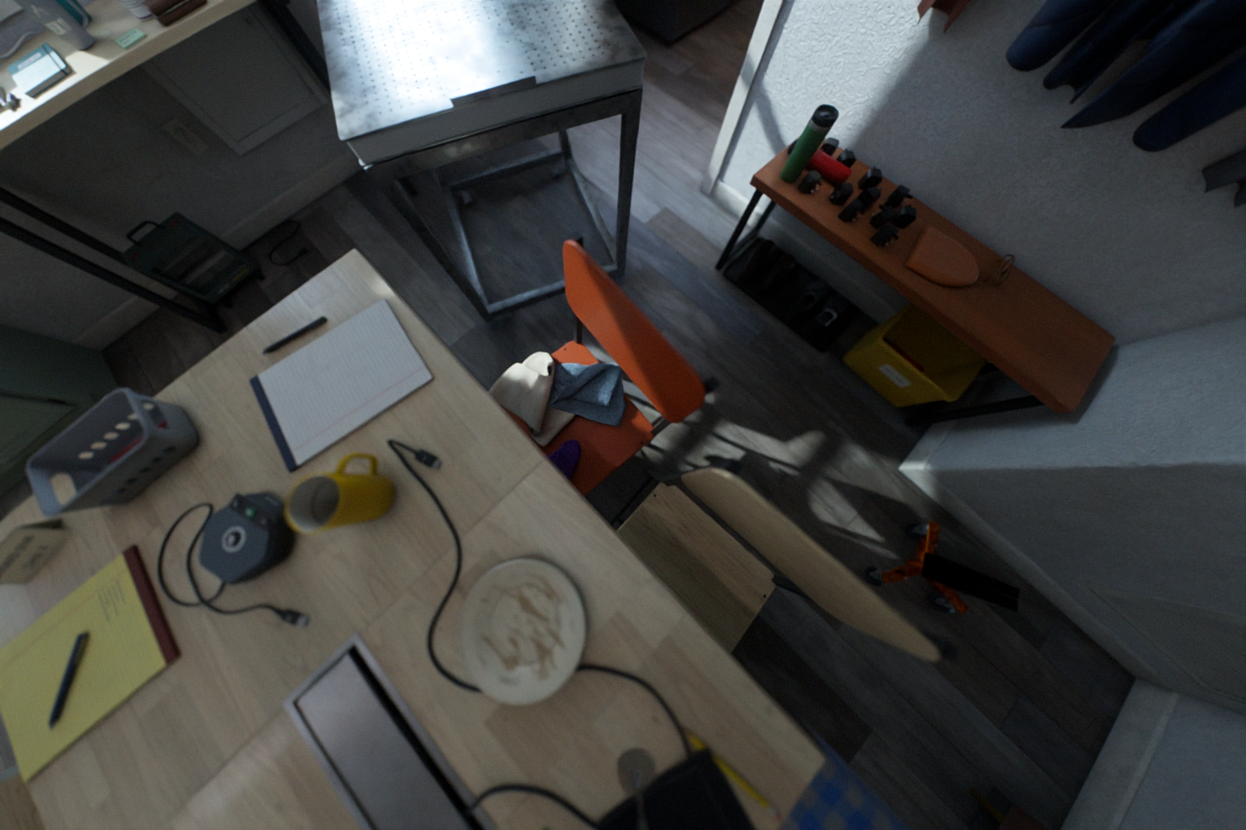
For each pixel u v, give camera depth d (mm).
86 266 946
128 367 1281
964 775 944
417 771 365
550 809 356
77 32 692
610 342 599
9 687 372
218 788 356
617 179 1540
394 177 654
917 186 948
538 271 1403
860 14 786
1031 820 778
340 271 542
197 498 443
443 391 486
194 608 406
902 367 1103
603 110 688
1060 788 932
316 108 1282
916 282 871
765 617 1060
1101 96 536
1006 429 954
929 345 1188
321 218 1480
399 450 463
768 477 1179
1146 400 704
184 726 371
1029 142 734
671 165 1566
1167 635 836
